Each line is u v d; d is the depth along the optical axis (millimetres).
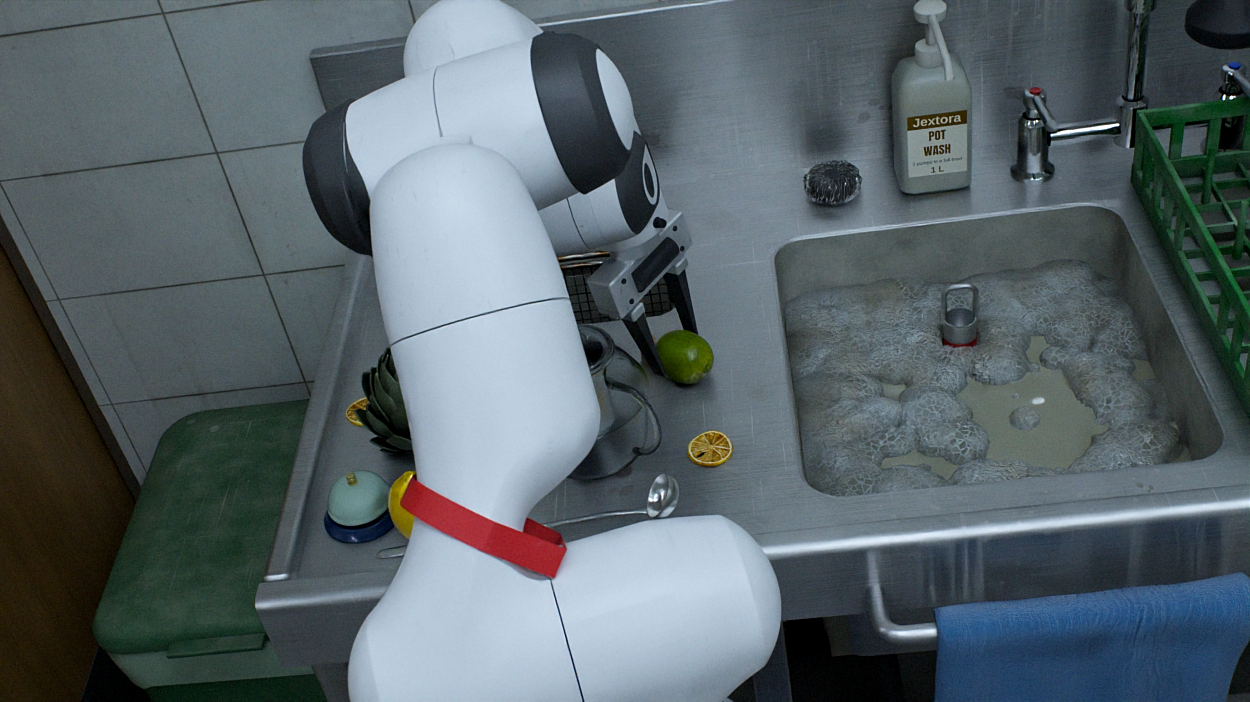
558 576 806
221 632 1721
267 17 1739
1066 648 1294
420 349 803
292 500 1471
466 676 780
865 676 2288
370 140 889
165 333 2054
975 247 1737
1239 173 1693
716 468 1447
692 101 1786
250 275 1988
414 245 802
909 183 1746
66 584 2024
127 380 2111
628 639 789
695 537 819
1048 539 1307
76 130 1840
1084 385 1576
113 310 2027
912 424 1570
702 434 1483
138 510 1895
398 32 1752
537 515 1433
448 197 803
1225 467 1348
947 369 1625
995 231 1723
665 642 791
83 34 1754
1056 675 1320
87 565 2095
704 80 1767
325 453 1549
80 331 2052
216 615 1727
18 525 1913
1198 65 1753
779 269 1731
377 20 1742
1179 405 1514
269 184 1892
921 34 1727
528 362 798
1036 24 1719
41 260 1972
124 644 1732
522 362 796
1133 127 1704
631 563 806
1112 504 1304
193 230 1940
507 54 895
